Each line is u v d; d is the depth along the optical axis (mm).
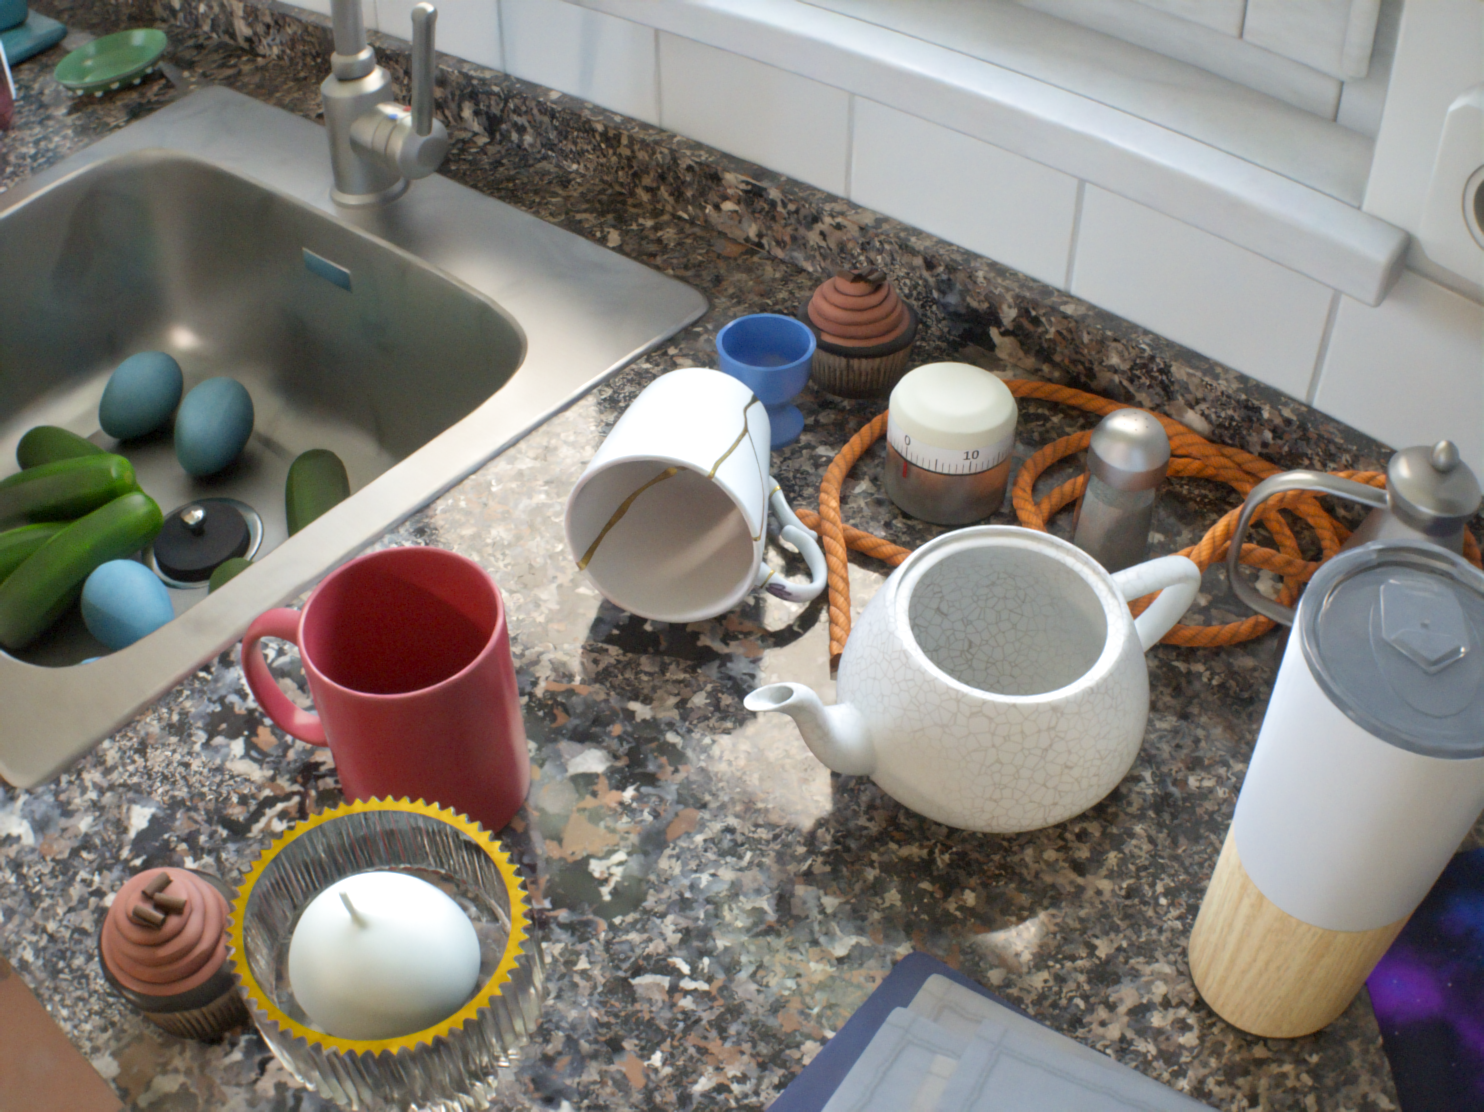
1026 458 775
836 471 744
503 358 880
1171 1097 507
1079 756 561
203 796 609
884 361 790
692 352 839
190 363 1134
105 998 531
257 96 1105
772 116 872
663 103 925
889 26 778
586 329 849
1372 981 542
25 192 1003
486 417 790
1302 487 601
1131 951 560
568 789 618
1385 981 542
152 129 1065
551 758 630
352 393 1036
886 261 852
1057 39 773
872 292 782
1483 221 579
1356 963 483
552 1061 525
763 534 656
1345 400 718
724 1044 532
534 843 598
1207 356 764
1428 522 569
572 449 777
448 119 1047
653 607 688
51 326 1061
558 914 573
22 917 556
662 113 931
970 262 820
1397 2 652
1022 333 815
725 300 877
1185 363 755
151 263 1101
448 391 952
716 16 799
